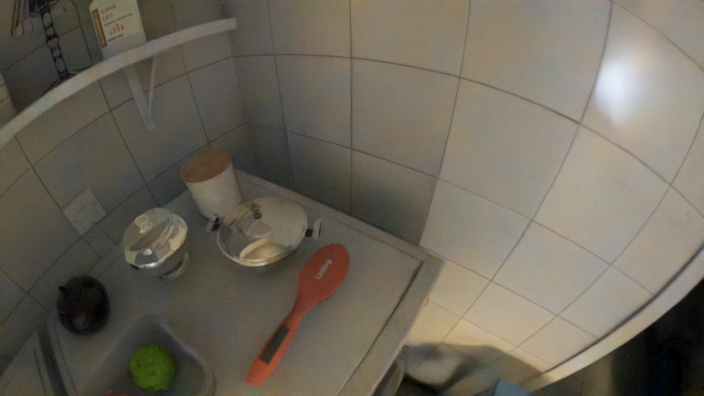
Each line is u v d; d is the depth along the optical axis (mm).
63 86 171
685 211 150
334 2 340
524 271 471
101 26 216
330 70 451
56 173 339
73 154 357
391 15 313
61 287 283
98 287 339
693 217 137
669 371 678
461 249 552
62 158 339
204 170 430
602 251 318
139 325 308
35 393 249
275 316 367
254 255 378
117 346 282
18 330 323
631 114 172
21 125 145
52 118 286
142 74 403
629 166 214
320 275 372
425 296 374
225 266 430
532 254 435
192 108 548
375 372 308
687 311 782
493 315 611
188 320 365
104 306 339
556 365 550
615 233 283
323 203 753
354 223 479
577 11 143
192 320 365
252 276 414
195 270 427
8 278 290
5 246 273
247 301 385
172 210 541
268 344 305
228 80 588
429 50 324
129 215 531
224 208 485
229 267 428
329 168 644
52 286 398
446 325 772
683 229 163
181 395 286
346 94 471
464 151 407
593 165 262
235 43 519
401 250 435
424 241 610
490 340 680
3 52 126
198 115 572
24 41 153
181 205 552
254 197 546
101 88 345
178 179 611
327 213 500
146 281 415
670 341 802
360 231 468
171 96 487
